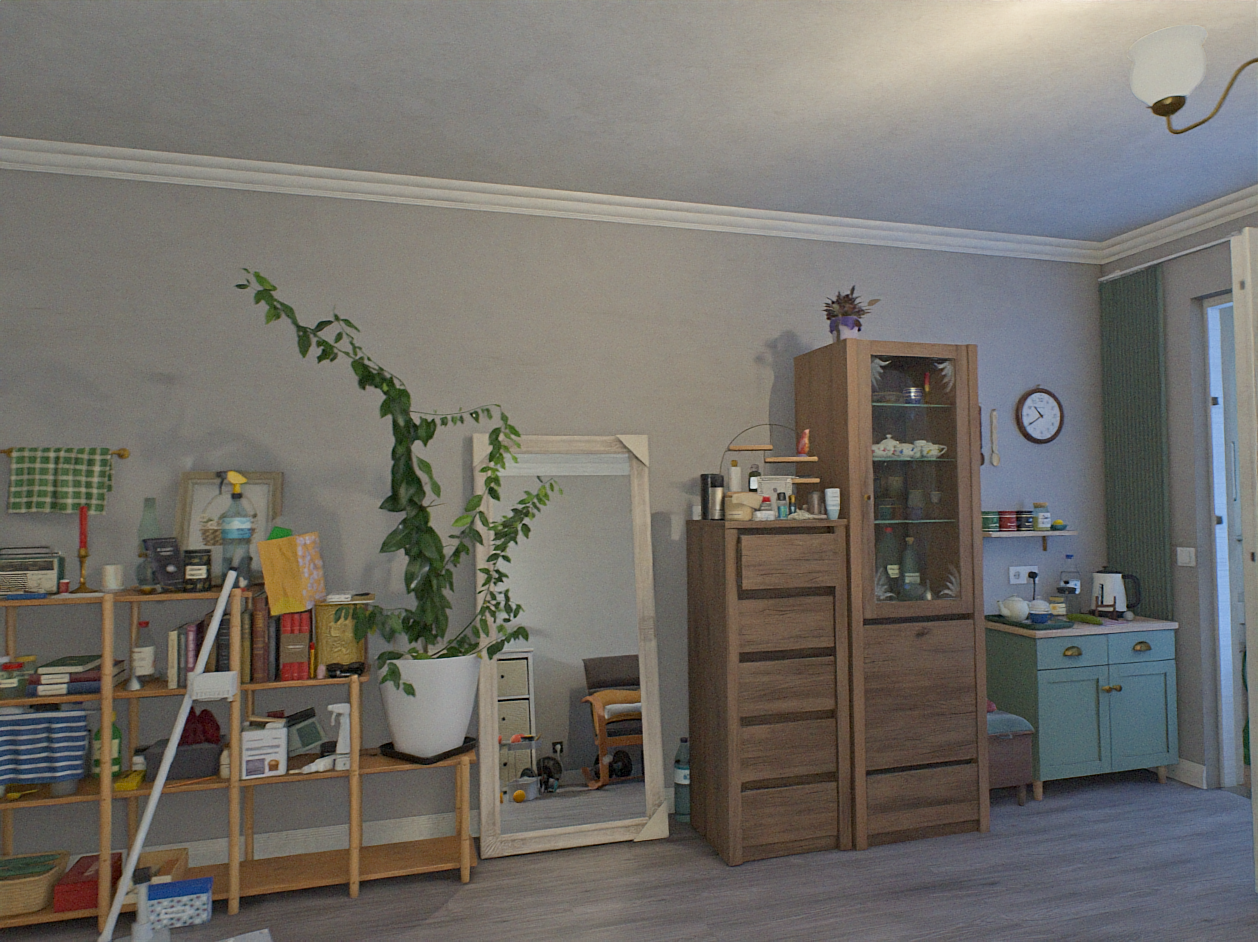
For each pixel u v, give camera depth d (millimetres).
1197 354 3791
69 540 2926
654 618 3368
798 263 3773
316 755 2975
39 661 2887
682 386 3593
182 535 2932
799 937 2483
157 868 2796
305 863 2898
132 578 2977
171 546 2819
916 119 2790
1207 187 3433
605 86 2546
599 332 3498
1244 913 2598
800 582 3045
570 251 3476
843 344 3178
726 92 2592
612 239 3529
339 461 3188
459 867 2890
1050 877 2858
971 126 2847
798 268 3772
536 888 2818
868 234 3832
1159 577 3897
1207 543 3766
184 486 2993
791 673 3071
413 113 2708
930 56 2394
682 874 2912
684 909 2662
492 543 3260
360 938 2505
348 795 3153
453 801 3260
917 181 3334
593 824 3182
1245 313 2709
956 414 3287
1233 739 3737
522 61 2397
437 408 3299
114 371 2985
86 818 2909
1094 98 2657
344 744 2810
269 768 2742
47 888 2591
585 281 3489
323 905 2715
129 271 3011
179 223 3063
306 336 2646
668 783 3509
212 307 3084
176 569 2799
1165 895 2720
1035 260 4145
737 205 3582
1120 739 3663
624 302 3534
